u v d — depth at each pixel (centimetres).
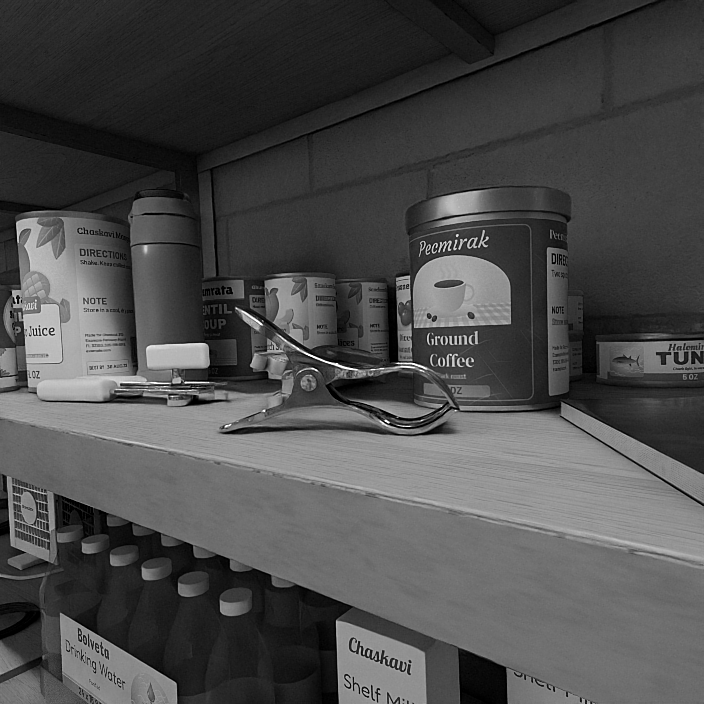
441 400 33.4
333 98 74.3
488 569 14.7
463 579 15.2
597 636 13.0
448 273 32.5
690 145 50.2
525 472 18.7
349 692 49.3
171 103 74.4
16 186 111.8
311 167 80.1
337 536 18.1
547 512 14.7
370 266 74.3
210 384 41.2
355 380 51.3
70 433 30.9
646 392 38.9
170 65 64.2
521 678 50.0
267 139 84.4
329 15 55.2
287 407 27.5
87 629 61.7
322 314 55.4
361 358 50.6
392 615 16.9
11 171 102.1
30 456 34.8
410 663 45.3
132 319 59.4
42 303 54.0
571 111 56.5
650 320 53.0
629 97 53.1
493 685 66.4
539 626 13.8
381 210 72.5
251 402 41.0
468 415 31.3
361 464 20.6
